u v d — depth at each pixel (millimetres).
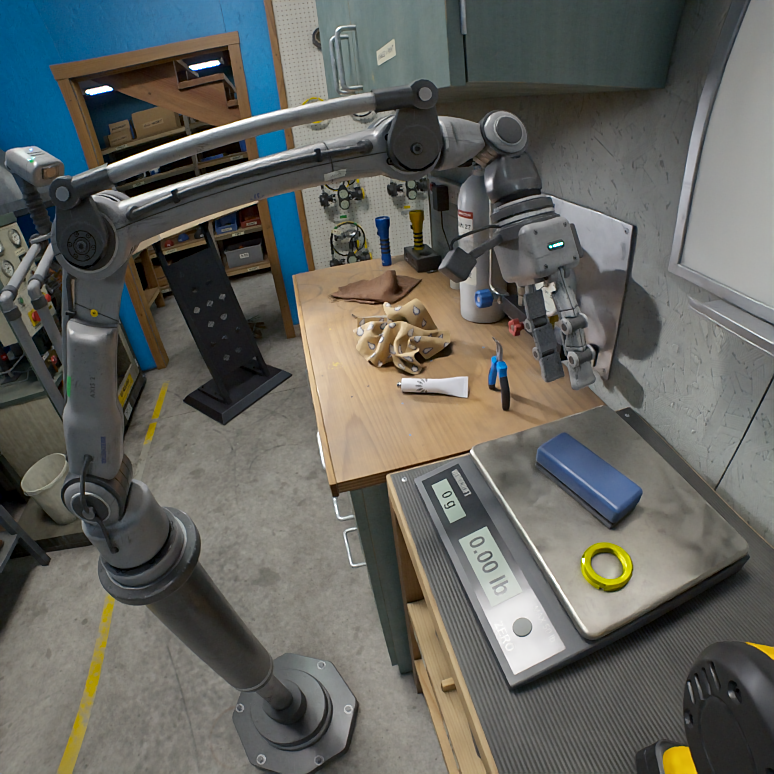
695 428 501
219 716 1061
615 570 363
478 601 394
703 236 408
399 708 1063
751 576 369
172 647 1253
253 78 2041
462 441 673
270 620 1338
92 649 1236
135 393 2527
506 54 357
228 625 660
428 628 684
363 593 1402
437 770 910
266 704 959
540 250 355
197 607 584
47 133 1894
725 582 370
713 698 143
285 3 1848
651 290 535
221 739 1005
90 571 1519
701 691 153
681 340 499
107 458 425
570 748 282
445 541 460
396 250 2857
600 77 384
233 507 1782
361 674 1163
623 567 362
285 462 1986
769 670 127
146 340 2768
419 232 1317
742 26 312
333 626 1307
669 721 284
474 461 518
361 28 603
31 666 1186
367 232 2744
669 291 500
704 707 147
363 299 1144
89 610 1366
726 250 383
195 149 268
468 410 734
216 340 2263
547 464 465
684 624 346
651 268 523
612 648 344
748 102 320
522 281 400
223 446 2125
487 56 356
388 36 491
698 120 365
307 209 2571
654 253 509
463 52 351
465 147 347
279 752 942
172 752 976
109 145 3418
